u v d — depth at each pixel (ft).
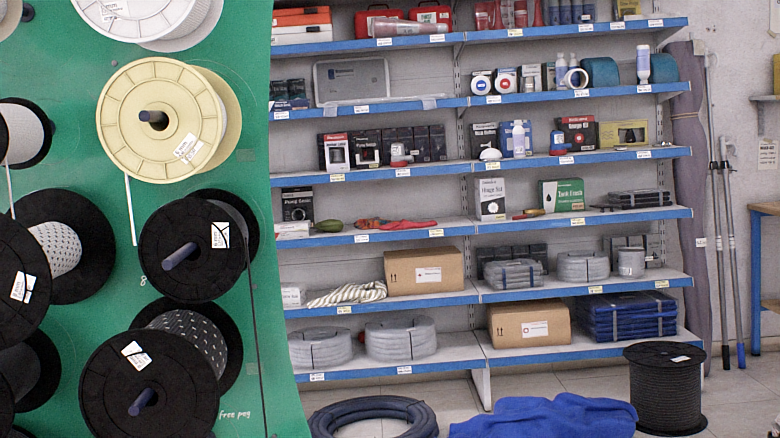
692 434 9.724
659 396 9.779
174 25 4.306
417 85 11.618
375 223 11.256
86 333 5.788
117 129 4.488
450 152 11.781
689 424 9.798
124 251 5.705
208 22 4.978
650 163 11.898
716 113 11.973
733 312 12.456
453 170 10.625
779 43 11.842
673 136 11.625
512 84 10.636
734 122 12.002
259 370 5.474
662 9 11.715
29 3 5.425
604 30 10.393
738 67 11.878
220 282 4.939
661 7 11.710
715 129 12.009
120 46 5.488
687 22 10.425
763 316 12.482
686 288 11.522
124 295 5.754
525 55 11.601
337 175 10.597
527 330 11.035
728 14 11.755
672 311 11.006
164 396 4.721
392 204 11.871
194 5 4.314
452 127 11.726
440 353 11.118
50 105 5.534
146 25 4.312
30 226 5.496
